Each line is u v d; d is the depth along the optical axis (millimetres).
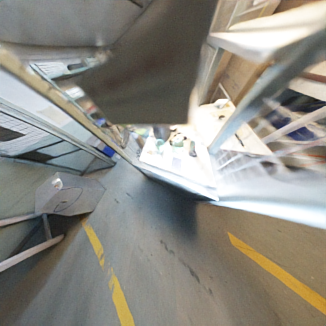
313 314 673
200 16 66
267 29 311
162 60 89
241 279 738
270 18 348
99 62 119
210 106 908
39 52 1396
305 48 219
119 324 807
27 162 1337
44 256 1267
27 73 251
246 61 958
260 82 278
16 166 1276
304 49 220
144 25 77
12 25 1056
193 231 891
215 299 728
